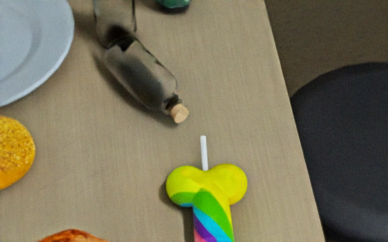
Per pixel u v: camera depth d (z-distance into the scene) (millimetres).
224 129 924
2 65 977
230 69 973
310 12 1523
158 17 1022
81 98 954
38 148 916
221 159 902
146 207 870
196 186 845
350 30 1562
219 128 925
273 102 943
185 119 933
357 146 1281
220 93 953
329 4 1516
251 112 936
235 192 847
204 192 839
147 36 1005
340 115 1316
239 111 938
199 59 982
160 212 866
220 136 919
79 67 981
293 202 869
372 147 1280
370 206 1221
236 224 856
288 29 1544
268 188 879
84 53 993
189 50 991
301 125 1307
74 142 920
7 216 868
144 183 887
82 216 866
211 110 939
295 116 1320
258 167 894
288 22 1533
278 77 964
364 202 1225
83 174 895
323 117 1314
